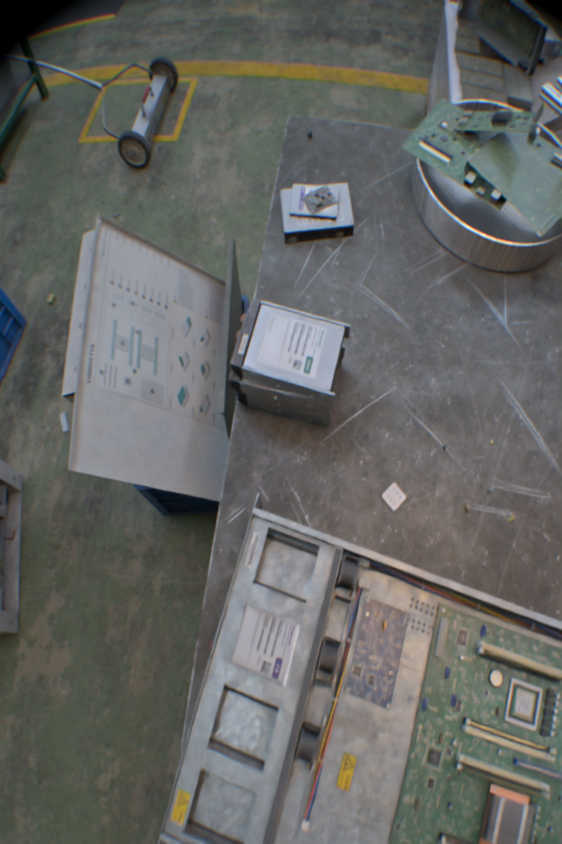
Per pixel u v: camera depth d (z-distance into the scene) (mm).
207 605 706
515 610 651
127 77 2242
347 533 728
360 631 683
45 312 1869
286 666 653
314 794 629
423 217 860
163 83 2056
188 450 1229
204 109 2141
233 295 1259
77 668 1520
